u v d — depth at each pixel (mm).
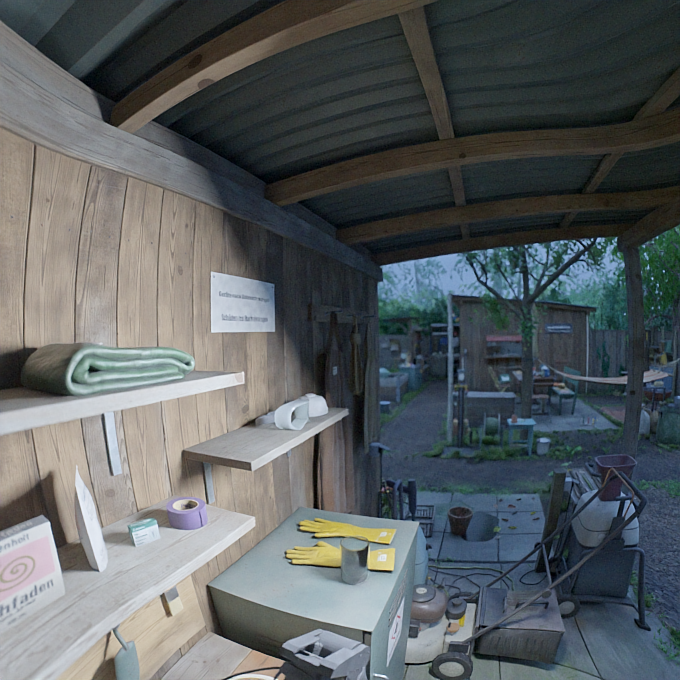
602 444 4671
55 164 485
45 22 476
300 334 1488
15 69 455
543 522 2852
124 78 579
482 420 6262
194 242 906
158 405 795
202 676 662
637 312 1886
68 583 403
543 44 613
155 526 594
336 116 937
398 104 924
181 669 675
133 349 494
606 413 6484
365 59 686
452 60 693
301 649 429
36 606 354
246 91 774
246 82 711
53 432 518
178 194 831
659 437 4207
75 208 548
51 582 369
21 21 474
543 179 1460
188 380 585
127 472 689
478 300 9527
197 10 482
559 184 1510
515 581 2083
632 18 571
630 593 1683
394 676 1080
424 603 1561
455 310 14254
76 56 507
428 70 694
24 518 440
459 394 5359
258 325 1197
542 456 4621
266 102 847
